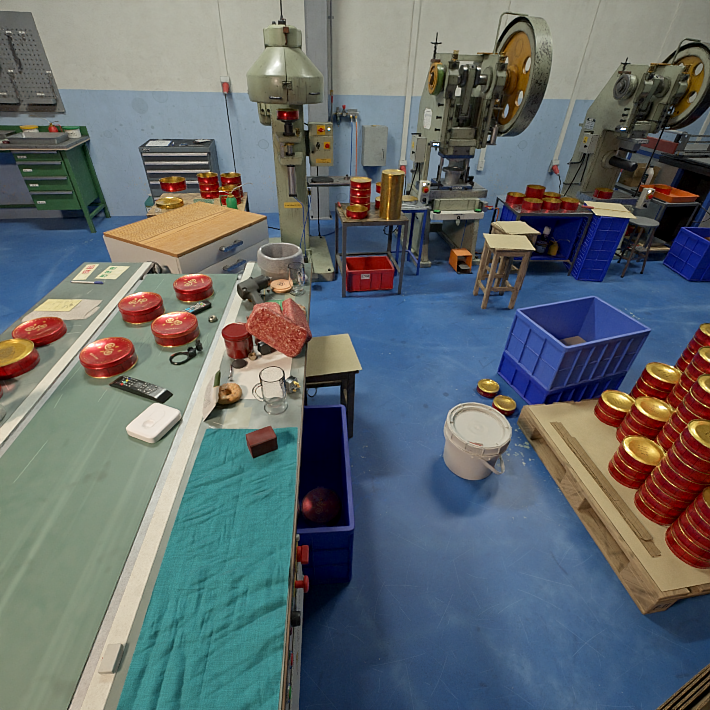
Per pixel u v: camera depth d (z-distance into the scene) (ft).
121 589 2.786
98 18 12.631
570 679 4.440
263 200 16.685
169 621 2.612
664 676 4.486
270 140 15.418
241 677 2.389
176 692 2.325
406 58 14.562
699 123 17.730
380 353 9.200
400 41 14.235
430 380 8.481
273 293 6.203
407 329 10.041
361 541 5.632
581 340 8.681
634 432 6.307
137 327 5.375
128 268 6.759
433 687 4.350
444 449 6.766
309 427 6.159
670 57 11.897
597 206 12.097
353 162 16.372
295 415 4.131
